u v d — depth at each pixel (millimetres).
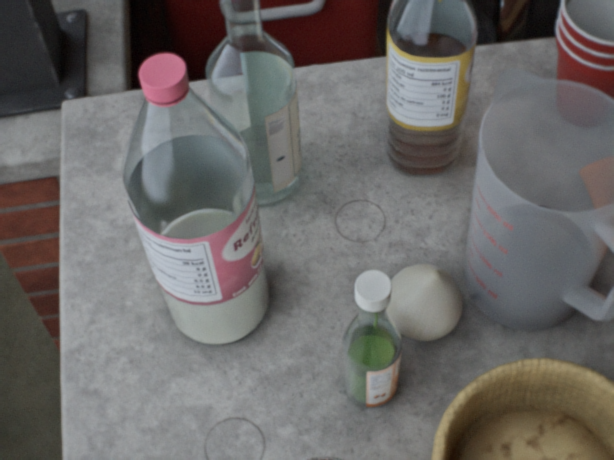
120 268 975
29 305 1993
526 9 2020
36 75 1129
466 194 1004
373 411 883
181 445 873
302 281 958
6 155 1109
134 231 997
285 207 1005
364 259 968
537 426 855
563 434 849
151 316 944
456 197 1003
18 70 1117
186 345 926
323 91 1085
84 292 962
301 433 875
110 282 967
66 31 1200
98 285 965
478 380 824
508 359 904
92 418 890
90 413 893
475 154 1031
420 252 970
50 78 1137
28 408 1870
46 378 1903
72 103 1094
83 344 931
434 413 879
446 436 800
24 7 1036
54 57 1137
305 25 1577
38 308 1391
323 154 1039
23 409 1869
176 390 902
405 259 966
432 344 916
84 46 1185
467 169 1021
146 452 870
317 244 980
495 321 926
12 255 1266
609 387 815
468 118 1057
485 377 825
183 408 892
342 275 960
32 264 1291
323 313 938
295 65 1660
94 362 920
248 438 874
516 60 1099
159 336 933
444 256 966
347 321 933
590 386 833
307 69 1104
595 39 908
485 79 1086
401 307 877
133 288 962
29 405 1873
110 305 953
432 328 875
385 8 2393
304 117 1067
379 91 1082
